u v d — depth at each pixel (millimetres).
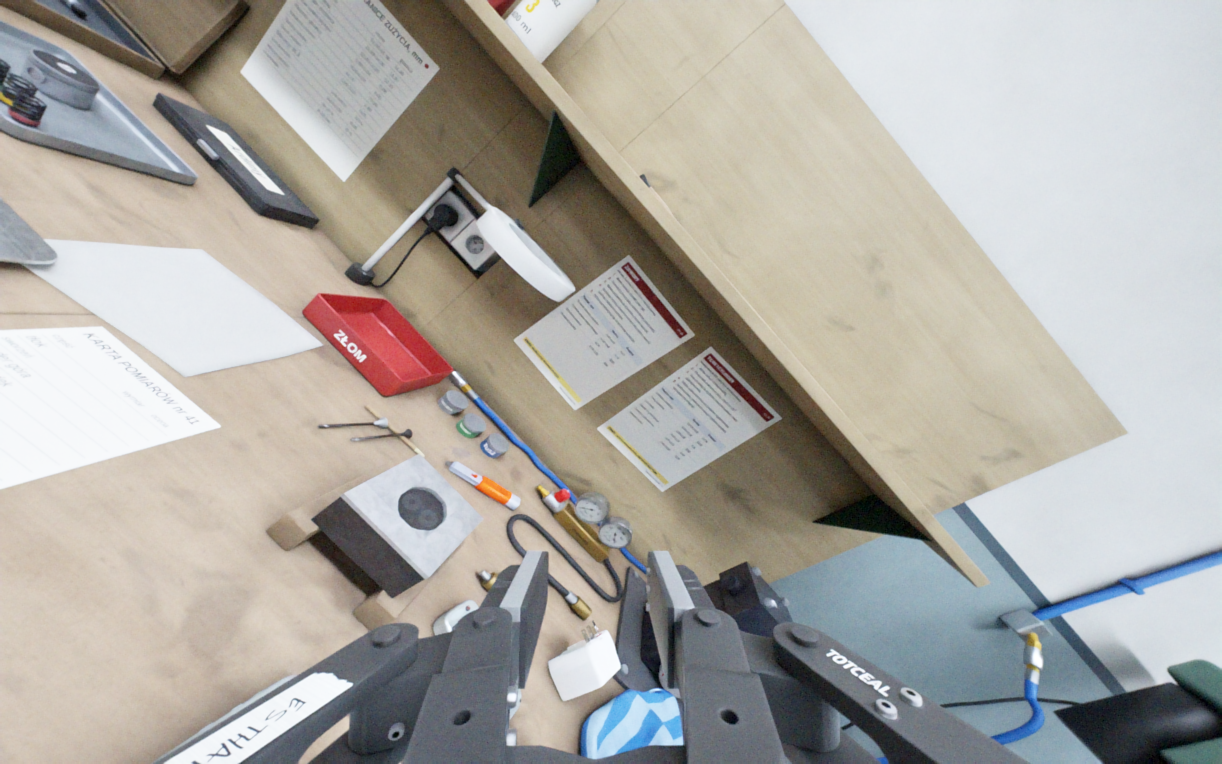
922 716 55
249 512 330
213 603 275
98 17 647
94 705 212
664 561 112
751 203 596
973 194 572
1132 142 525
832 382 643
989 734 802
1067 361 575
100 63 580
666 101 581
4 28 471
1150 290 563
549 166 582
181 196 521
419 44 622
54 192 391
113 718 213
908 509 499
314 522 329
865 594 770
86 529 253
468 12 474
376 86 651
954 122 554
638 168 612
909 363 614
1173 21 489
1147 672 709
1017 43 520
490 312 720
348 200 713
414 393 616
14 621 211
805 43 533
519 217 665
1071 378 580
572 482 784
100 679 219
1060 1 502
